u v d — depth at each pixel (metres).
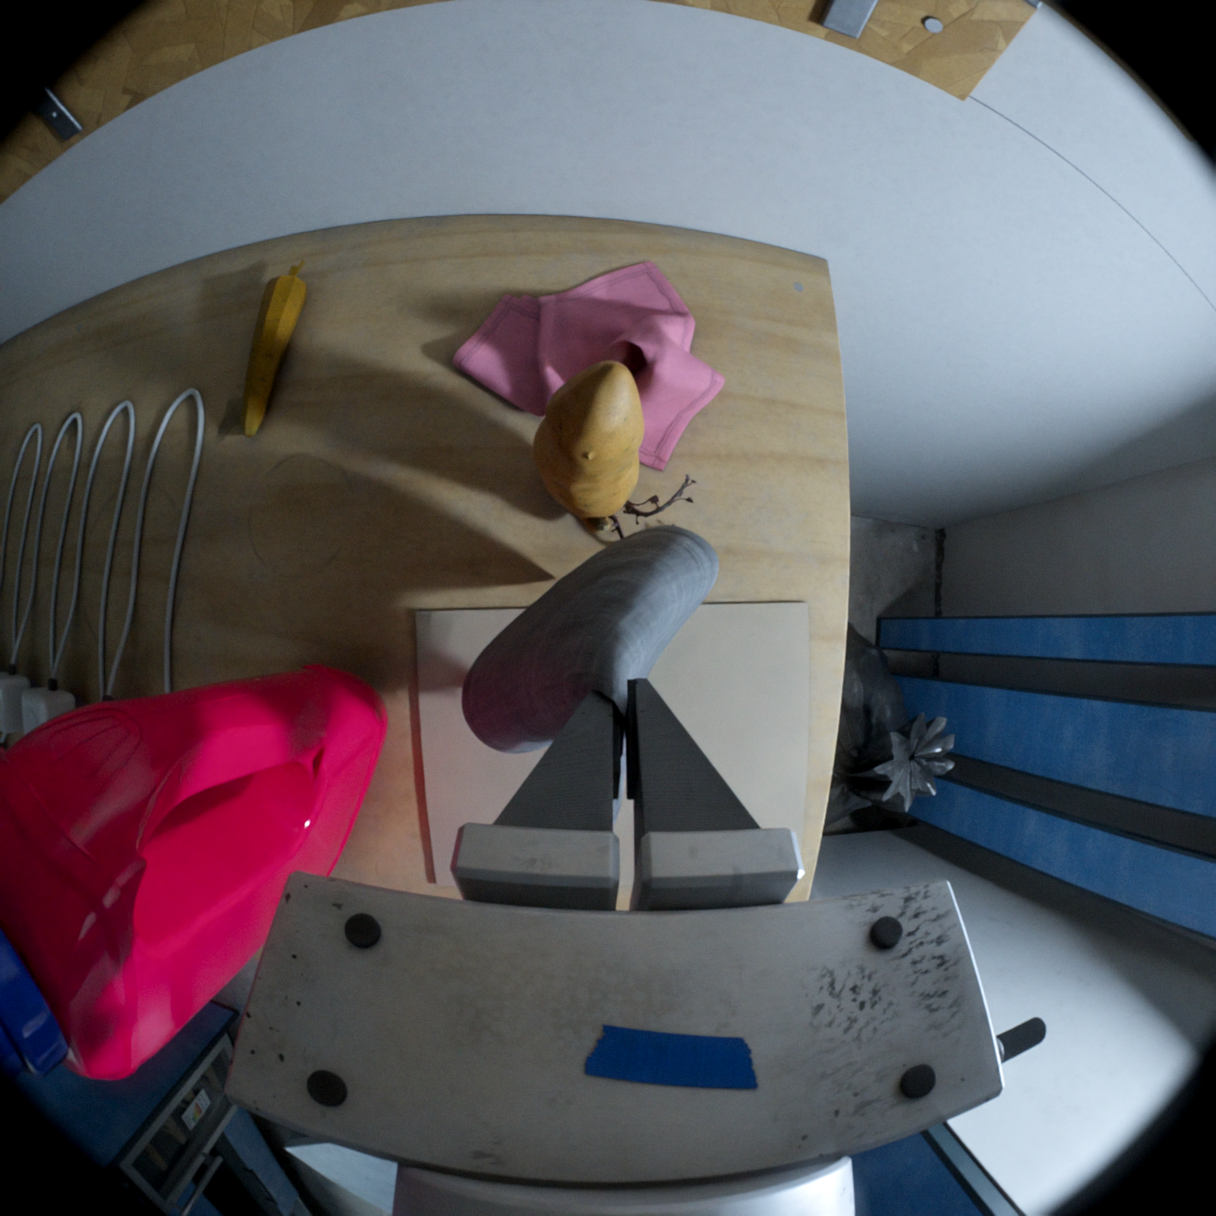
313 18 0.102
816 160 0.228
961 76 0.110
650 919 0.075
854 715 0.755
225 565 0.297
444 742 0.299
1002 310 0.317
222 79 0.128
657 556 0.203
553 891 0.084
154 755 0.100
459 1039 0.056
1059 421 0.467
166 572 0.293
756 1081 0.051
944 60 0.105
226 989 1.012
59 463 0.287
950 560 1.096
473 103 0.204
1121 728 0.460
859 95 0.163
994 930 0.505
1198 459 0.374
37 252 0.185
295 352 0.303
